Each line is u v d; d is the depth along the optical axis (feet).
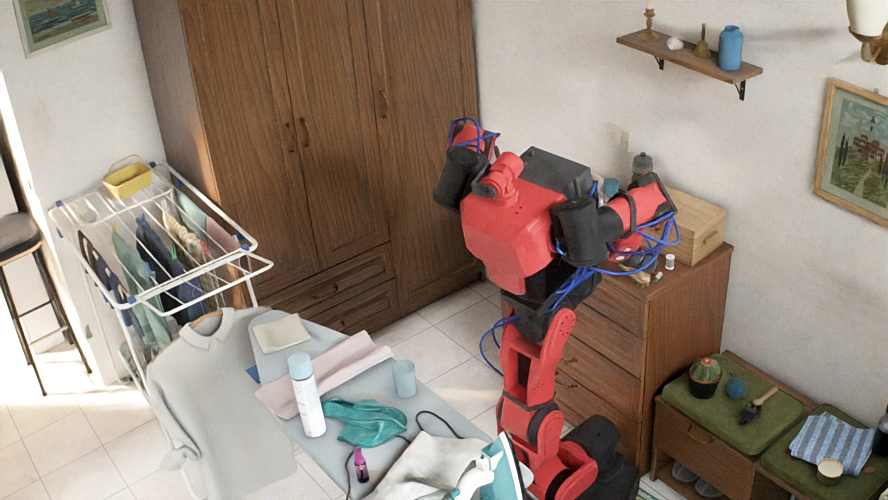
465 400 12.286
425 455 7.259
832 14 7.864
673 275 9.644
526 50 11.377
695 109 9.690
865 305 9.082
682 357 10.480
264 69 10.102
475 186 7.125
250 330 8.706
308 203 11.413
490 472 6.310
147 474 11.144
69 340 13.242
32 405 12.166
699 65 8.773
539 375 8.391
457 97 12.301
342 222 11.939
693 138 9.905
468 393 12.398
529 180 7.554
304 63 10.434
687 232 9.571
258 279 11.428
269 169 10.775
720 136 9.593
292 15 9.985
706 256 9.933
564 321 8.280
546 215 7.265
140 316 10.153
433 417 7.714
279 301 11.806
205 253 9.844
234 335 9.283
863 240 8.753
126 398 12.309
